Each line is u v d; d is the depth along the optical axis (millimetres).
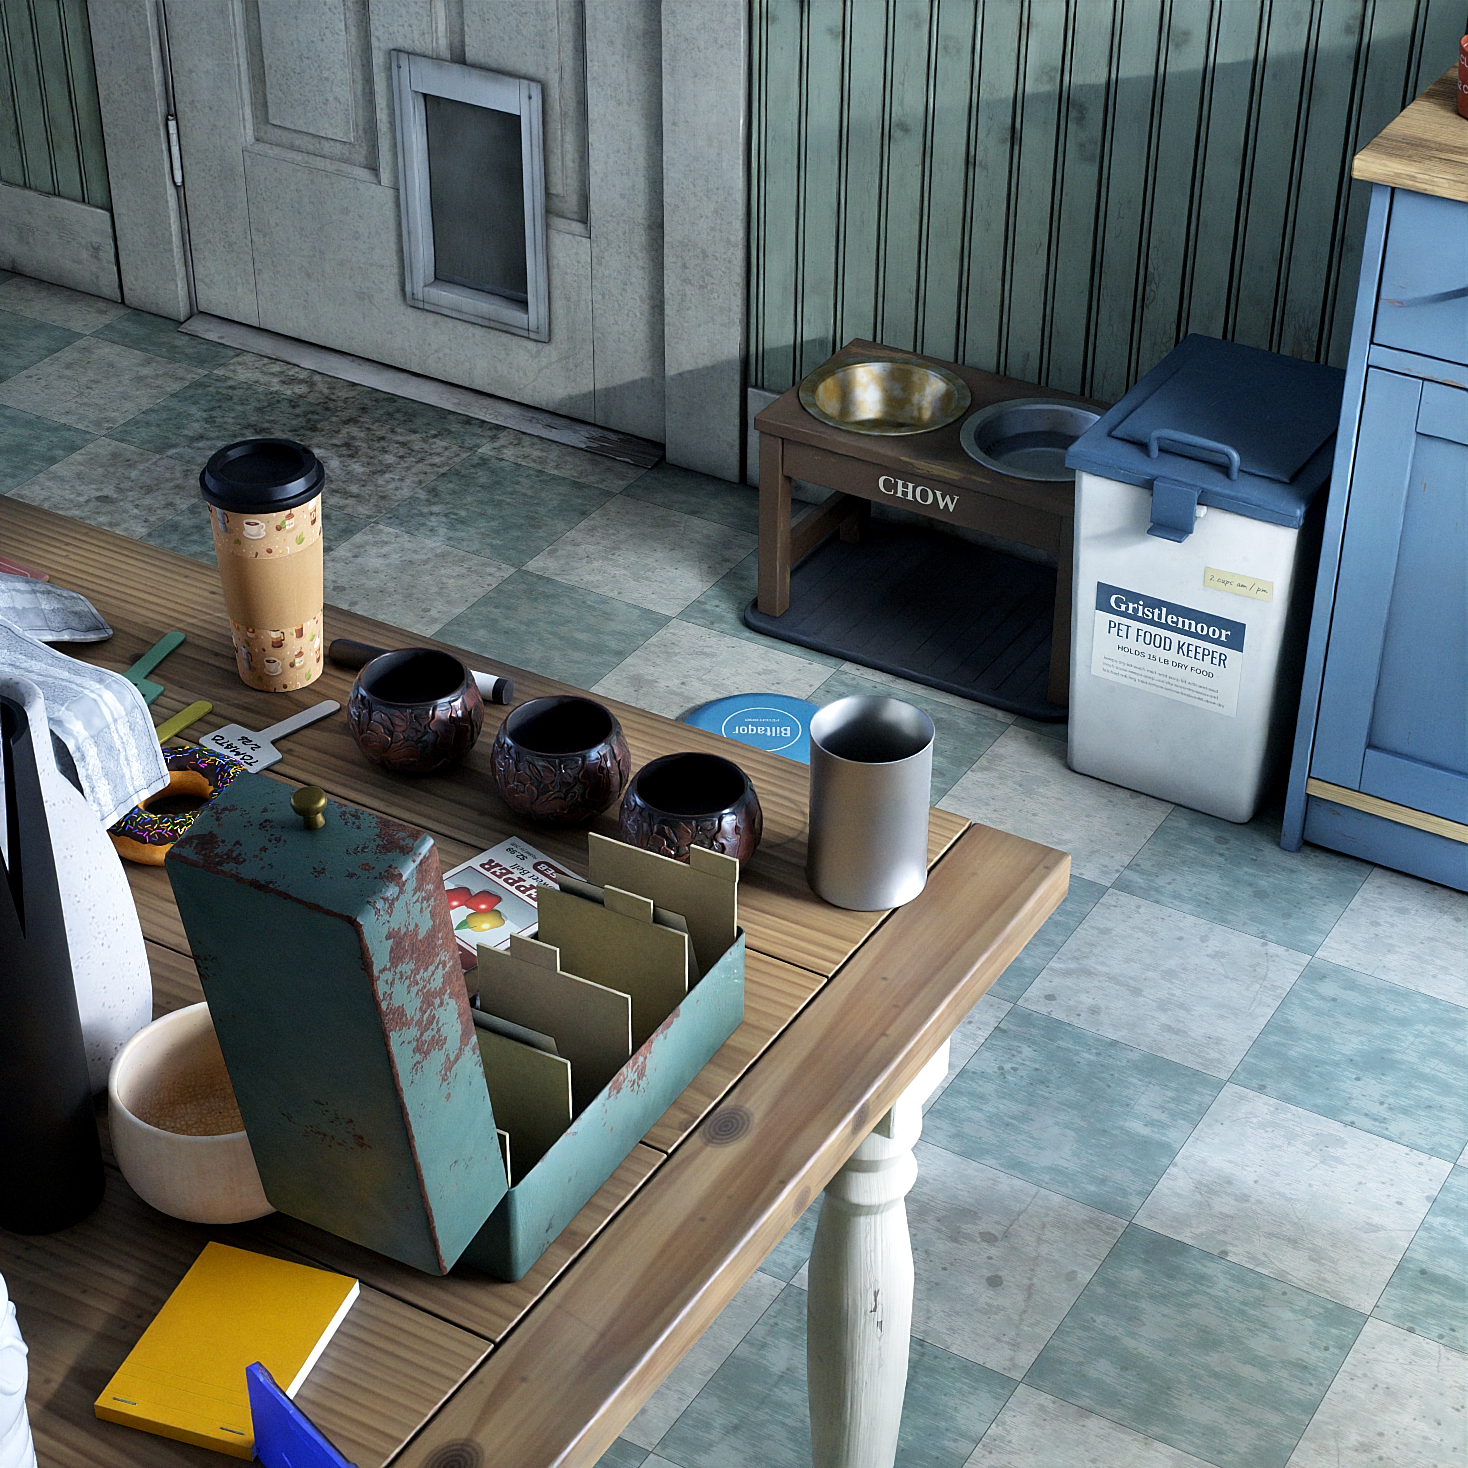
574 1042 1530
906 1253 1935
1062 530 3162
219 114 3925
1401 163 2591
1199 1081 2740
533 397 3878
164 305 4137
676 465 3777
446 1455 1363
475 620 3446
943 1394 2400
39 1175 1464
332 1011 1263
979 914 1724
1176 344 3306
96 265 4174
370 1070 1280
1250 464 2910
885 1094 1607
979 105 3285
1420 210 2621
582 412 3845
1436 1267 2531
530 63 3611
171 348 4066
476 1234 1450
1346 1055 2774
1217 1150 2658
